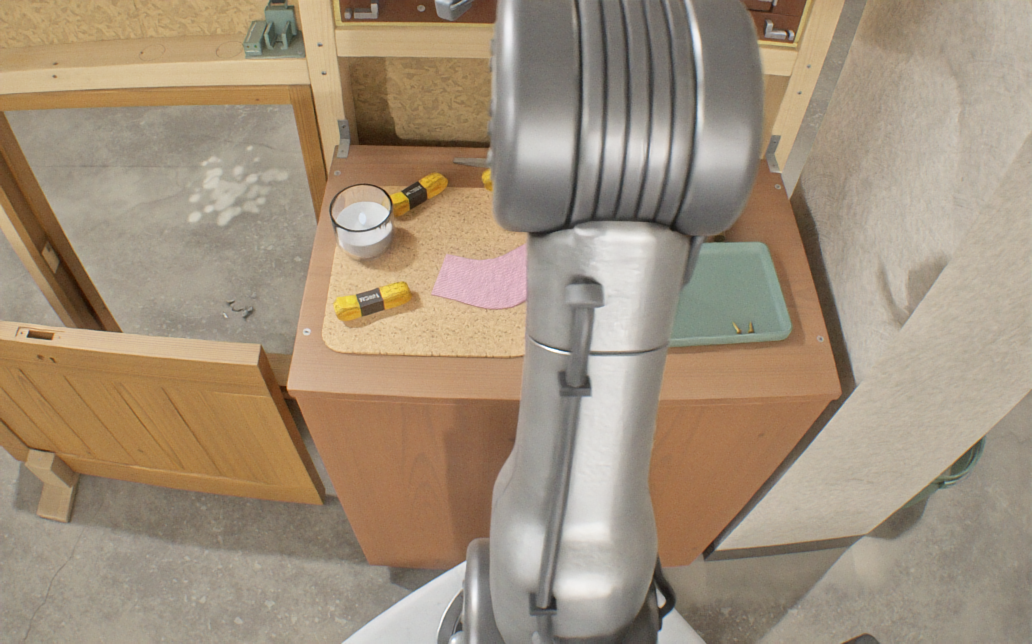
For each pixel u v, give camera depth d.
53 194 2.198
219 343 1.146
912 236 0.814
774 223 1.066
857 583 1.495
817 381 0.895
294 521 1.585
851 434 1.054
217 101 1.080
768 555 1.551
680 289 0.284
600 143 0.221
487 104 1.189
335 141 1.152
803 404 0.906
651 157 0.223
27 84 1.044
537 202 0.233
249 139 2.381
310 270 0.984
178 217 2.155
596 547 0.293
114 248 2.067
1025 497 1.603
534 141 0.220
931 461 1.177
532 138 0.220
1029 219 0.678
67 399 1.282
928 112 0.777
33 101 1.064
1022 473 1.651
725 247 1.017
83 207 2.166
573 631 0.307
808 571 1.524
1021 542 1.519
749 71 0.219
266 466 1.437
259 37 1.027
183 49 1.052
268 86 1.065
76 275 1.506
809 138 2.483
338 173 1.100
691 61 0.219
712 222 0.242
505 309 0.951
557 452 0.277
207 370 1.144
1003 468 1.667
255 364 1.126
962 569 1.491
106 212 2.157
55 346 1.117
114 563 1.465
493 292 0.963
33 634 1.312
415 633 0.474
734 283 0.990
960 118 0.708
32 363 1.170
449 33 1.004
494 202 0.243
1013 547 1.513
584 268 0.247
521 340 0.922
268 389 1.185
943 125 0.744
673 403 0.886
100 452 1.475
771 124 1.129
